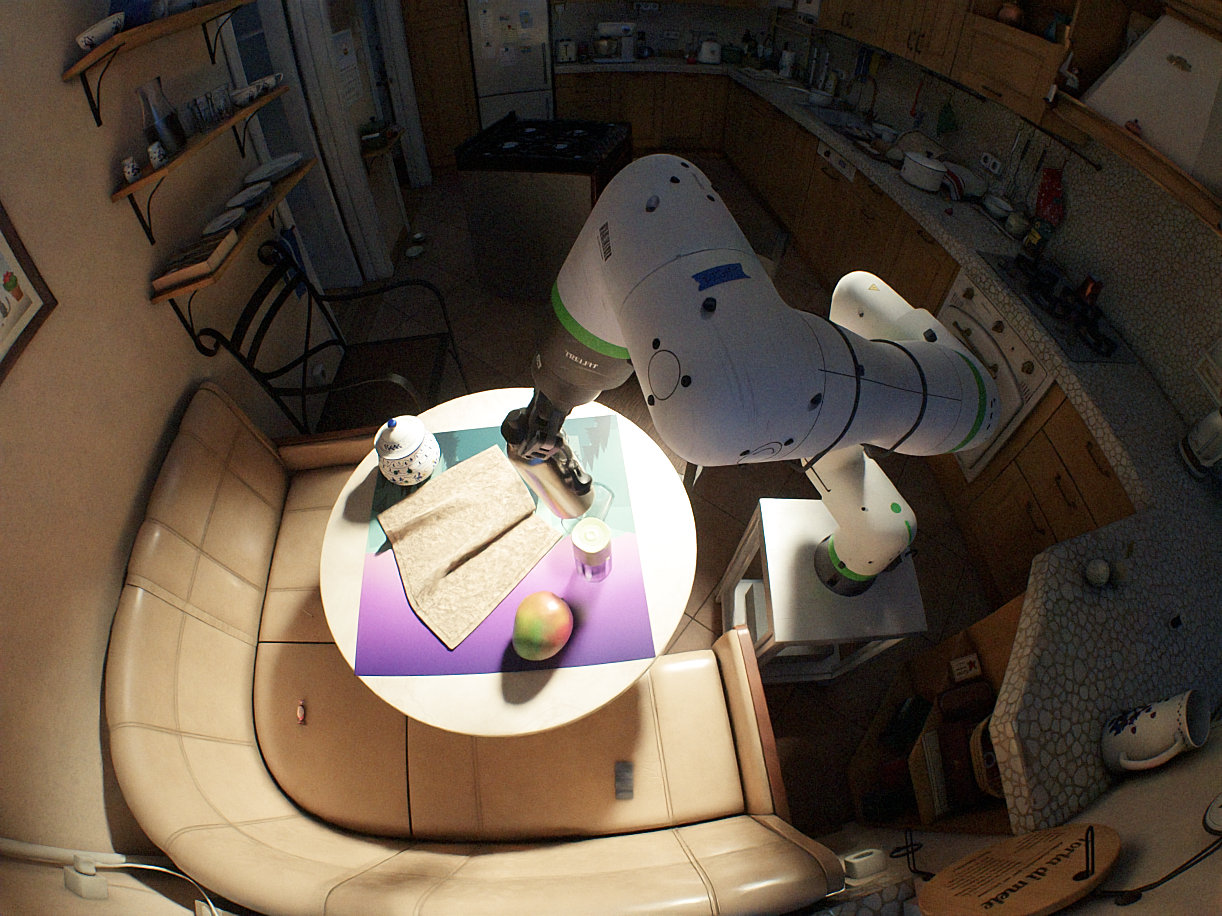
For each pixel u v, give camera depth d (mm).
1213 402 848
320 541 1236
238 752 816
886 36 1733
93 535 662
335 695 991
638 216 288
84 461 653
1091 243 1282
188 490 922
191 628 842
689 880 543
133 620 676
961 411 406
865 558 871
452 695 768
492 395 1176
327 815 821
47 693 433
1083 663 607
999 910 275
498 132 2128
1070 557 736
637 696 1035
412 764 918
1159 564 702
